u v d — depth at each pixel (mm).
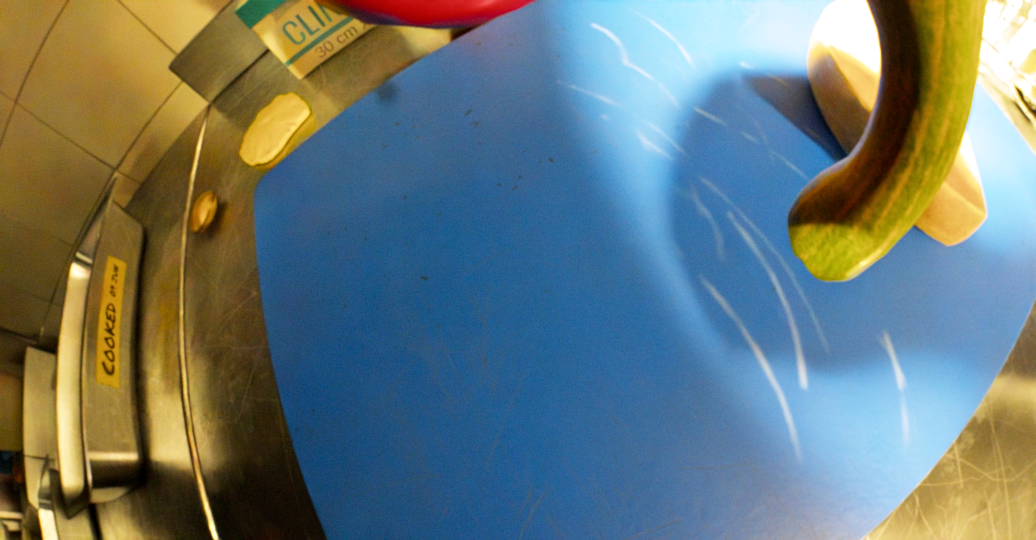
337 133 184
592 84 152
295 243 166
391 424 126
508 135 152
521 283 131
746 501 92
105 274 199
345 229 159
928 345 86
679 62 146
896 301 95
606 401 112
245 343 180
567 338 121
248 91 287
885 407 86
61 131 191
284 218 174
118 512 179
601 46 159
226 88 316
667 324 115
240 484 154
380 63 227
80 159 239
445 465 117
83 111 203
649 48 152
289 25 209
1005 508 56
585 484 106
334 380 137
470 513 110
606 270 125
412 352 132
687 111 137
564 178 139
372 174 165
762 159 123
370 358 136
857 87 93
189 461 168
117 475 148
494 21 184
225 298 196
